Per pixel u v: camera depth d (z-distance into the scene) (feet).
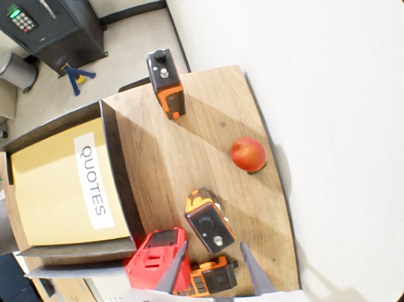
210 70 1.048
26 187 0.822
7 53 2.191
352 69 0.366
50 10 1.574
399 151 0.272
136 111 0.984
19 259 1.160
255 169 0.827
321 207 0.691
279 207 0.968
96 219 0.848
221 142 0.994
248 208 0.956
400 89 0.231
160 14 3.854
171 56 0.602
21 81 2.920
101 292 0.790
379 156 0.347
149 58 0.595
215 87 1.035
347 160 0.492
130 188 0.907
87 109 0.811
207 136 0.993
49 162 0.863
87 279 0.805
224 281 0.769
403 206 0.261
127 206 0.786
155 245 0.686
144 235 0.867
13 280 1.944
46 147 0.873
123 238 0.872
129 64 3.598
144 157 0.954
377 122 0.333
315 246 0.765
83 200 0.856
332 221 0.614
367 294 0.343
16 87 3.277
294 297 0.202
